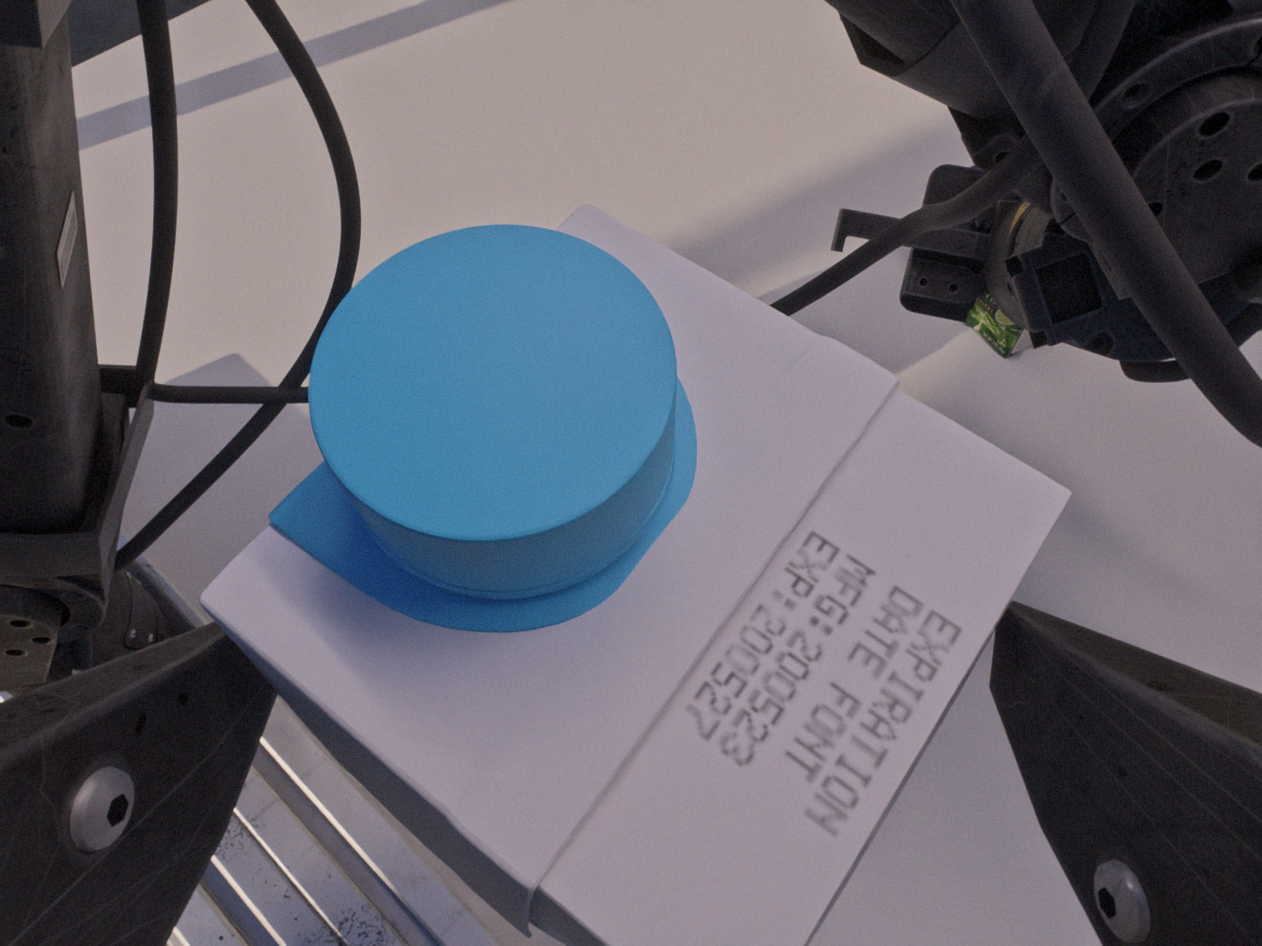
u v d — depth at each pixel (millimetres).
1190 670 76
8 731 66
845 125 676
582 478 72
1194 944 67
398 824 412
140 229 609
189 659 82
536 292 79
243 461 514
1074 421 536
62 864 68
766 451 89
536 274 80
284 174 640
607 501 71
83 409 268
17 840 64
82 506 284
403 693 80
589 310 78
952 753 433
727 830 75
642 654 80
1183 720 67
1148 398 546
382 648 81
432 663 81
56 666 347
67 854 68
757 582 84
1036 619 90
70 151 216
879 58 213
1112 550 491
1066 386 550
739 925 73
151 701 77
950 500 88
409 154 652
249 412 532
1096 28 169
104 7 1991
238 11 742
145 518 494
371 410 74
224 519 494
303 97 685
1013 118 203
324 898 359
